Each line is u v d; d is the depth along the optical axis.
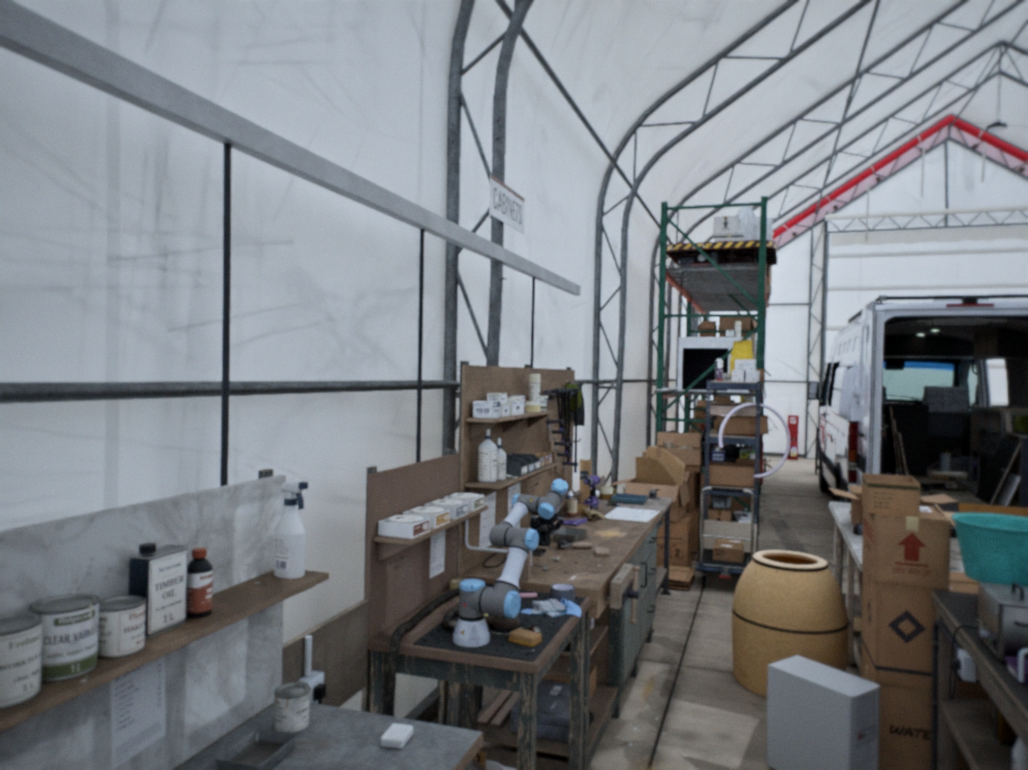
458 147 4.140
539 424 4.638
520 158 5.386
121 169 2.109
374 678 2.708
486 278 4.796
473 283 4.586
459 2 4.128
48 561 1.493
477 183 4.610
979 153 16.532
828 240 17.382
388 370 3.586
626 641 4.170
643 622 4.753
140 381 2.184
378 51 3.435
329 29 3.061
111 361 2.088
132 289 2.151
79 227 1.987
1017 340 8.313
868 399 6.904
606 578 3.479
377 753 1.904
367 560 2.690
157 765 1.777
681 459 7.648
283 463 2.831
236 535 2.007
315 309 3.003
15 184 1.823
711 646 5.206
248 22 2.596
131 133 2.139
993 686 2.509
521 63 5.091
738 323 9.347
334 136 3.109
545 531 3.132
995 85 14.658
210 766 1.837
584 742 3.340
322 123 3.023
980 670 2.725
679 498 7.116
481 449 3.525
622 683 4.110
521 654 2.577
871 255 17.135
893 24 9.447
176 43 2.292
